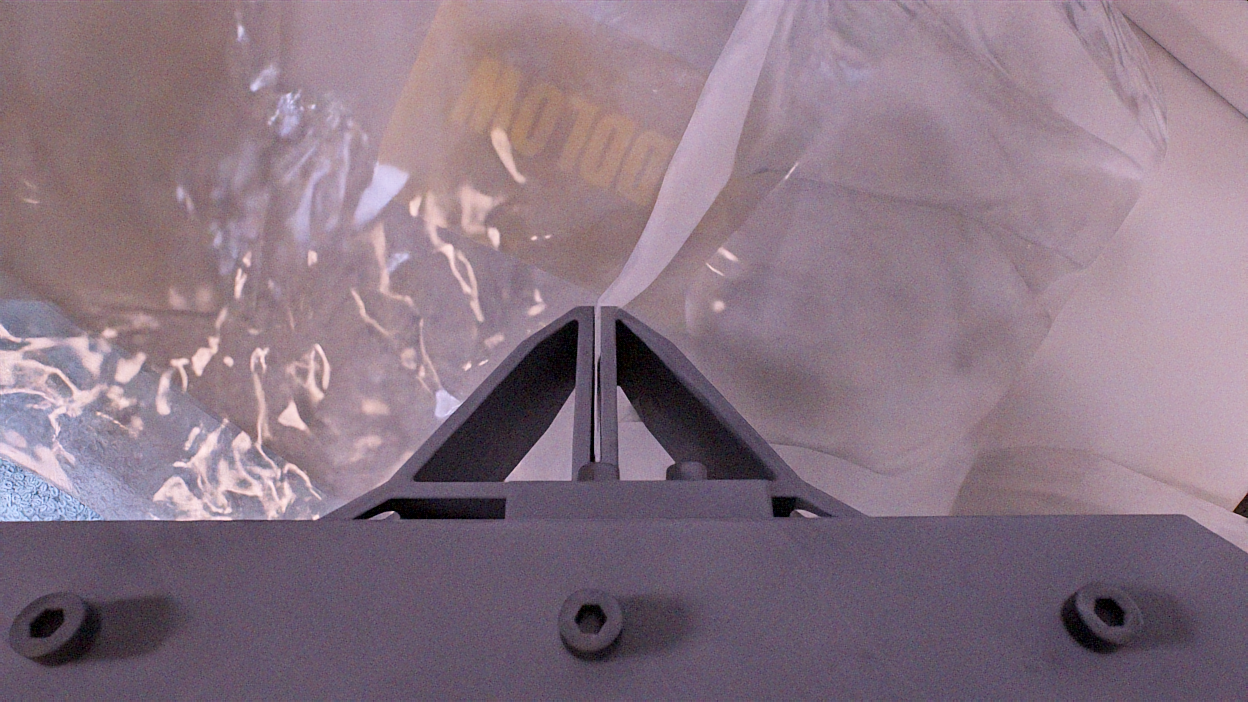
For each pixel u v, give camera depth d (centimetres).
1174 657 5.4
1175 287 18.2
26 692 5.1
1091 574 5.8
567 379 12.9
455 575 5.7
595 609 5.4
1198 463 18.4
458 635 5.4
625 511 6.4
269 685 5.2
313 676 5.2
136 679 5.2
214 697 5.1
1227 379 18.4
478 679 5.2
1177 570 5.8
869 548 5.9
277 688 5.1
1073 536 6.0
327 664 5.2
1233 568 5.8
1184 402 18.4
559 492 6.5
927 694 5.2
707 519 6.0
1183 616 5.6
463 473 11.1
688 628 5.5
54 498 16.7
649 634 5.4
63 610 5.2
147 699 5.1
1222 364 18.4
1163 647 5.4
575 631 5.2
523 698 5.1
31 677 5.2
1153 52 17.9
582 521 6.0
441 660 5.3
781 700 5.2
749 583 5.7
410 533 5.9
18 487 16.7
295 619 5.4
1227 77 17.3
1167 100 18.0
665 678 5.2
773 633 5.5
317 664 5.2
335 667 5.2
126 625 5.4
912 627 5.5
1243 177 18.2
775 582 5.7
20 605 5.5
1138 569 5.8
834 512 9.6
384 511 9.7
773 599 5.6
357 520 5.9
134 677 5.2
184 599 5.5
